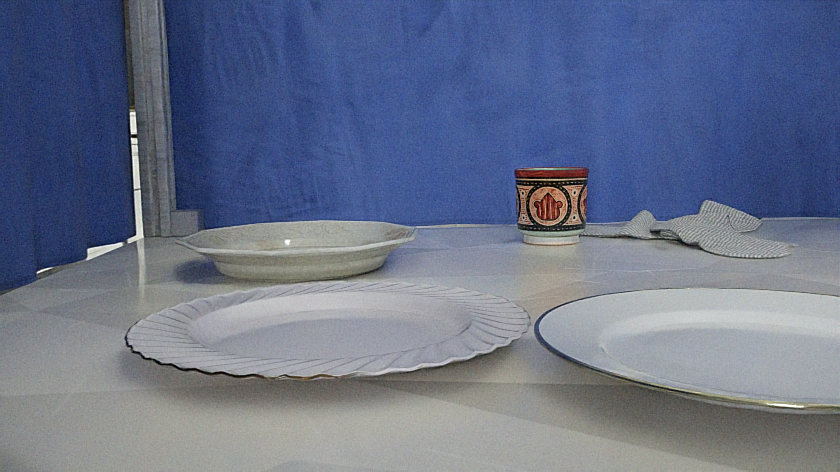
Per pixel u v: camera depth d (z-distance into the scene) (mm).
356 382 467
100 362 520
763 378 436
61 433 396
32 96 879
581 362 418
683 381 433
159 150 1153
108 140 1089
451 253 954
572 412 411
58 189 921
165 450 372
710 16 1198
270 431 393
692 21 1196
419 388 454
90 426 405
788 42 1221
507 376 473
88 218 1060
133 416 418
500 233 1131
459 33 1213
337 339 540
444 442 374
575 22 1209
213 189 1214
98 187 1075
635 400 427
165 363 447
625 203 1243
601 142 1218
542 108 1229
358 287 669
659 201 1238
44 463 359
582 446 366
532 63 1212
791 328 541
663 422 394
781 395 408
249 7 1196
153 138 1159
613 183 1229
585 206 1006
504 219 1236
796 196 1251
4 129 777
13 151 789
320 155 1214
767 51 1225
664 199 1235
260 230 958
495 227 1202
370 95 1199
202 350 480
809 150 1239
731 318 566
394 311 621
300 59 1202
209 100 1198
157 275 843
